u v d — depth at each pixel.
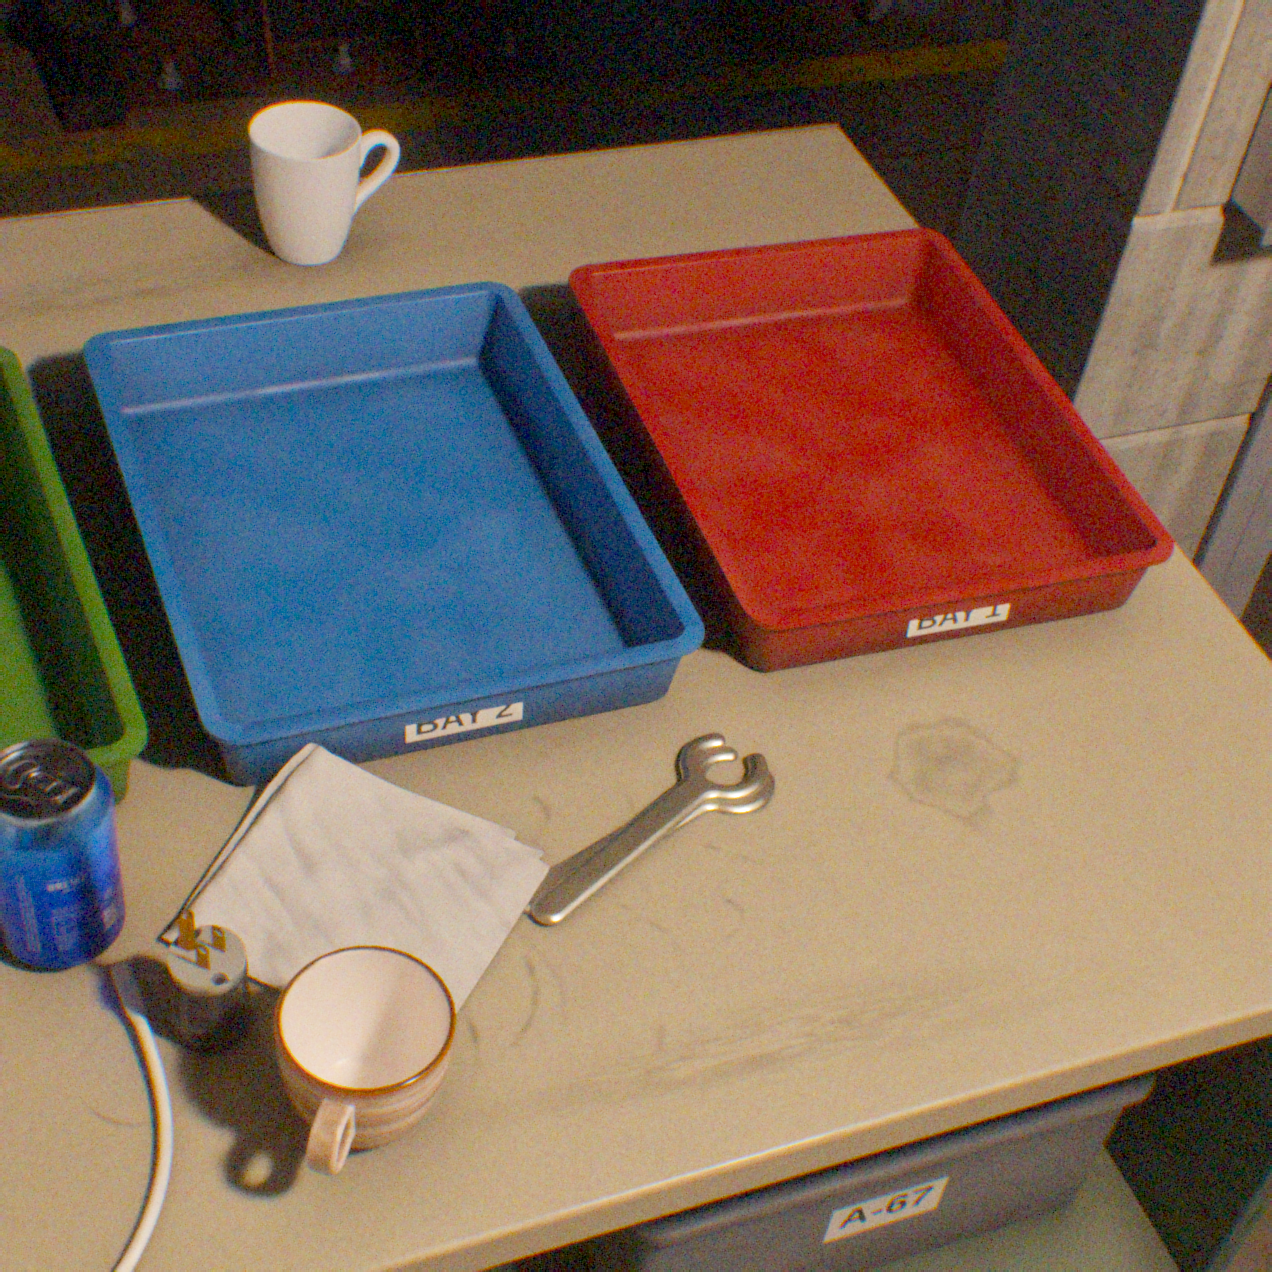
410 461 1.362
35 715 1.170
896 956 1.118
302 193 1.451
